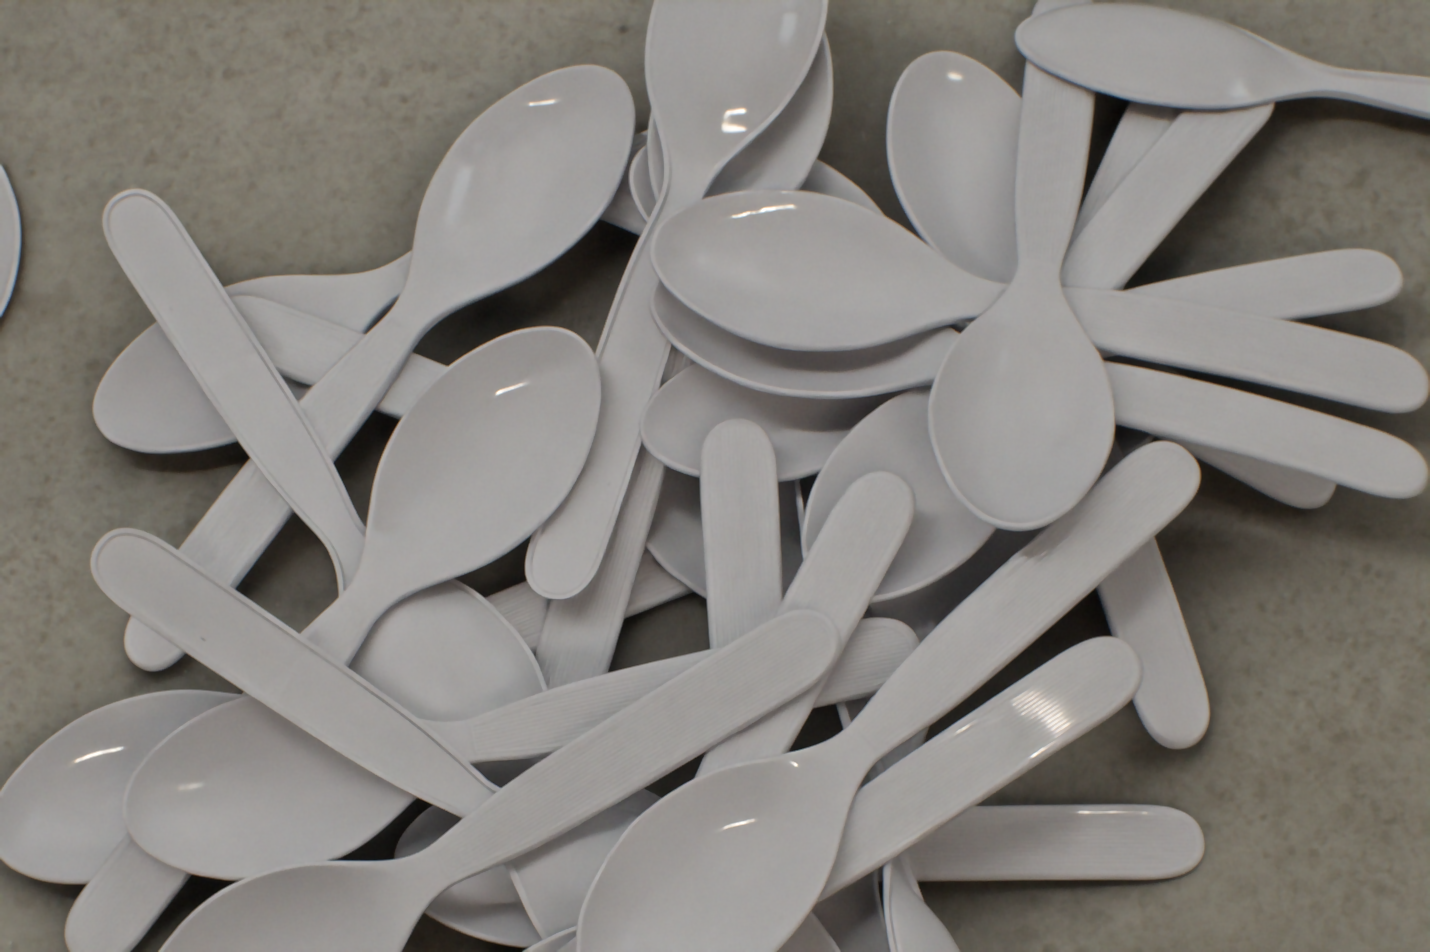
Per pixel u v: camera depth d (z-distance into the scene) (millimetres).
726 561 764
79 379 822
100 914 770
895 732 738
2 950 777
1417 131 817
